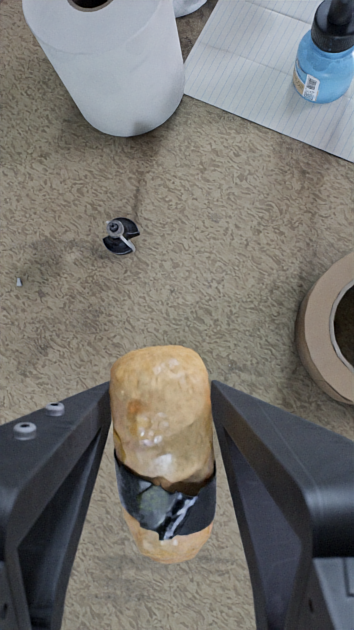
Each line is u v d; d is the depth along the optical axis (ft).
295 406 1.125
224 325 1.176
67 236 1.265
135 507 0.408
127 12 0.951
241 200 1.220
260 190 1.218
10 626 0.223
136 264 1.229
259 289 1.179
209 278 1.199
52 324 1.232
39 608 0.294
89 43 0.952
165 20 0.997
